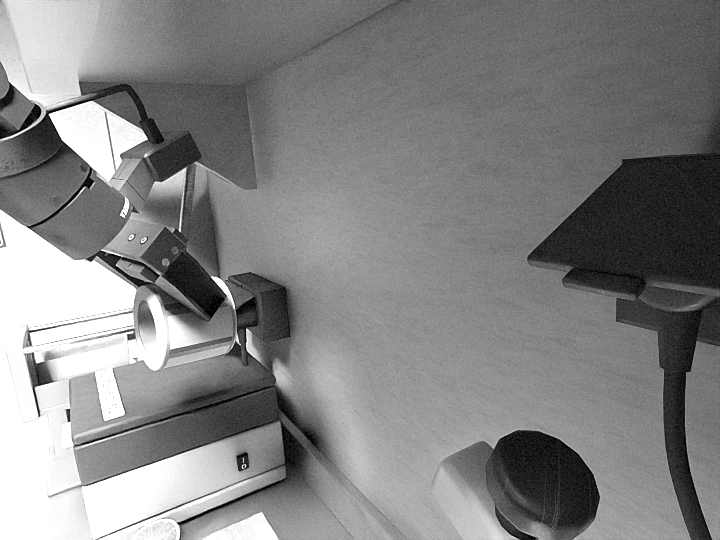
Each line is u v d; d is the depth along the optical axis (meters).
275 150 0.630
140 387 0.639
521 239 0.311
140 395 0.615
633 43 0.233
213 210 0.943
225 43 0.443
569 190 0.276
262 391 0.642
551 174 0.284
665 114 0.226
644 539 0.273
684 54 0.216
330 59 0.475
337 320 0.559
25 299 0.815
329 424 0.631
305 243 0.599
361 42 0.425
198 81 0.608
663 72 0.224
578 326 0.286
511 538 0.220
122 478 0.563
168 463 0.589
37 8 0.325
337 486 0.586
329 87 0.485
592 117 0.257
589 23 0.250
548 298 0.301
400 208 0.417
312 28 0.416
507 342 0.337
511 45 0.293
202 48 0.455
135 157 0.357
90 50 0.435
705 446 0.236
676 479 0.183
